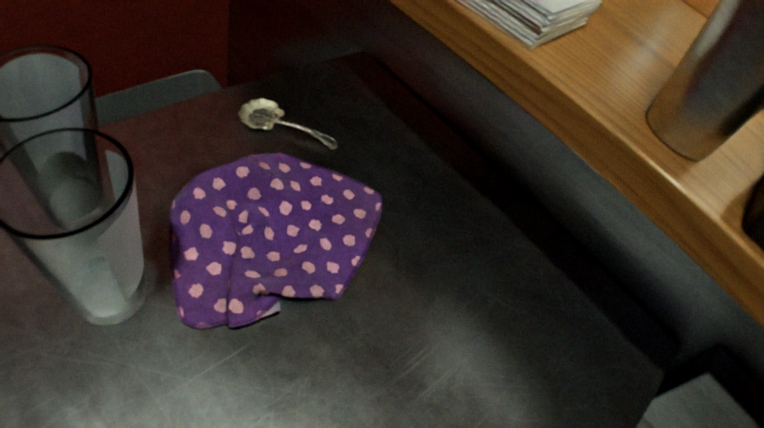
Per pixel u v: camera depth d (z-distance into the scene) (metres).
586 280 0.516
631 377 0.449
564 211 0.548
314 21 0.746
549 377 0.424
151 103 0.890
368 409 0.361
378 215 0.488
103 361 0.324
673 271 0.471
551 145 0.524
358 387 0.371
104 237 0.250
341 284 0.423
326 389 0.362
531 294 0.481
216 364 0.349
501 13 0.372
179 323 0.361
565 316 0.475
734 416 0.421
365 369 0.382
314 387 0.361
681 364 0.506
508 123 0.555
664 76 0.432
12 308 0.323
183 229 0.407
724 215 0.305
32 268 0.348
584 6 0.394
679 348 0.491
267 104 0.545
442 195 0.537
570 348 0.451
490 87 0.552
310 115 0.560
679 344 0.498
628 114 0.353
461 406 0.384
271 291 0.375
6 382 0.289
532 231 0.541
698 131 0.318
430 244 0.486
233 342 0.365
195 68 0.996
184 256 0.396
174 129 0.487
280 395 0.349
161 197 0.429
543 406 0.403
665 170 0.317
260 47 0.908
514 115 0.544
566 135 0.362
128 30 0.814
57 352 0.316
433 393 0.385
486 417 0.383
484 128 0.586
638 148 0.325
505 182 0.583
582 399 0.418
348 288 0.426
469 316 0.443
